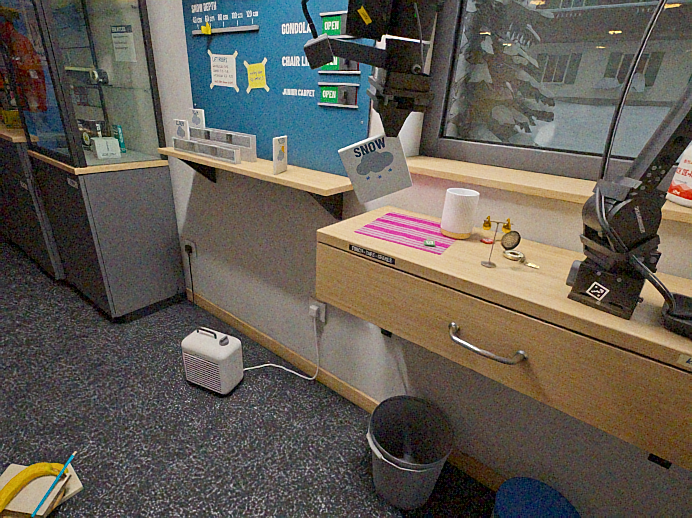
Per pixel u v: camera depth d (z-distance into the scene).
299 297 1.502
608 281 0.570
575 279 0.605
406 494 1.051
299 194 1.327
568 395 0.614
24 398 1.392
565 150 0.979
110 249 1.692
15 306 1.946
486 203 0.928
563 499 0.962
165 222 1.868
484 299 0.664
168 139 1.761
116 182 1.631
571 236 0.833
